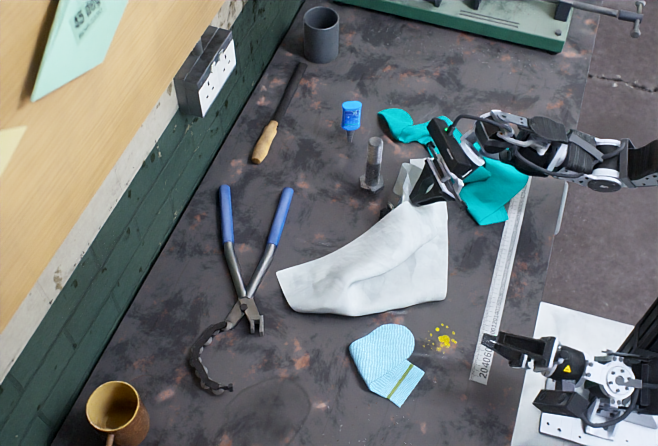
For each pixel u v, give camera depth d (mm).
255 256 1399
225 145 1560
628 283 2404
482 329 1309
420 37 1760
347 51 1731
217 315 1325
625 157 1301
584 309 2348
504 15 1732
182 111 1328
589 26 1785
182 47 1111
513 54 1727
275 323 1316
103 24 842
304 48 1708
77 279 1141
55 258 1062
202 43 1314
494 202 1469
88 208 1112
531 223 1445
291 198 1465
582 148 1306
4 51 729
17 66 755
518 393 1241
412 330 1309
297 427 1206
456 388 1246
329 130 1586
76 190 933
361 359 1258
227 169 1522
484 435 1199
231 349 1287
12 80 754
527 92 1655
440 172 1368
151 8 987
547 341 1070
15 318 1006
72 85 859
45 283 1055
